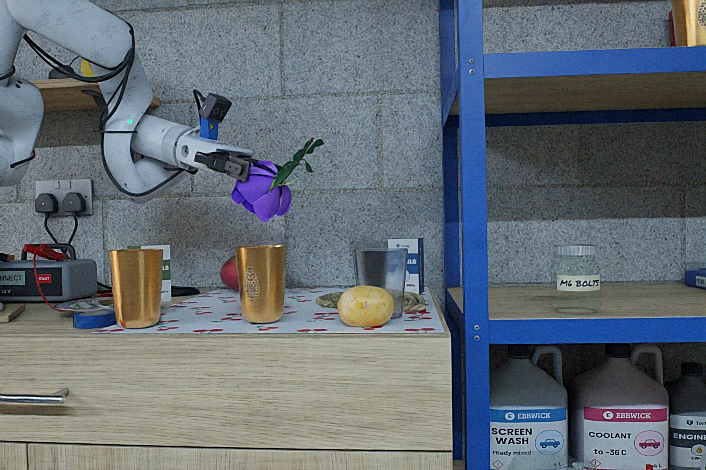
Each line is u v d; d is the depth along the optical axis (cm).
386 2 131.0
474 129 85.5
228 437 76.4
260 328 81.6
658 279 126.7
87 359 78.0
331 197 132.9
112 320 86.9
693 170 125.5
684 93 110.3
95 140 138.0
